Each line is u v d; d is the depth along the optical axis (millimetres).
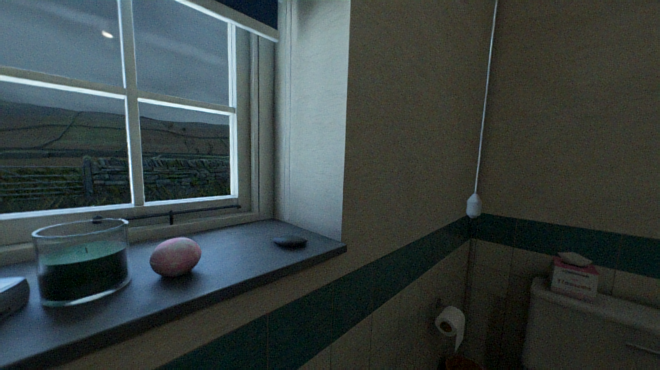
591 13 884
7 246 359
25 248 356
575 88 925
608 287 894
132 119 448
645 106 809
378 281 598
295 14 539
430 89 694
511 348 1127
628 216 850
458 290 1159
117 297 269
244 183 614
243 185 613
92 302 259
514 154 1075
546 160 999
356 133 475
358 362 572
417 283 780
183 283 302
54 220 388
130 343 249
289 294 396
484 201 1172
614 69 853
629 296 859
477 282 1215
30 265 342
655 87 793
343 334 517
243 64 579
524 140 1047
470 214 408
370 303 582
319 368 471
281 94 600
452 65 794
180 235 491
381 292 615
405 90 593
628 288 859
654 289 818
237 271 338
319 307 451
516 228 1086
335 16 451
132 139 451
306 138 537
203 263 362
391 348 694
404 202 655
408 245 700
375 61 493
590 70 895
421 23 614
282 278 382
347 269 503
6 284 239
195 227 522
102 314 239
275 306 378
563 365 862
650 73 798
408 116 618
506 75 1079
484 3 964
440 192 844
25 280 253
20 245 364
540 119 1005
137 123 454
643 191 823
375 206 554
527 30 1017
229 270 341
